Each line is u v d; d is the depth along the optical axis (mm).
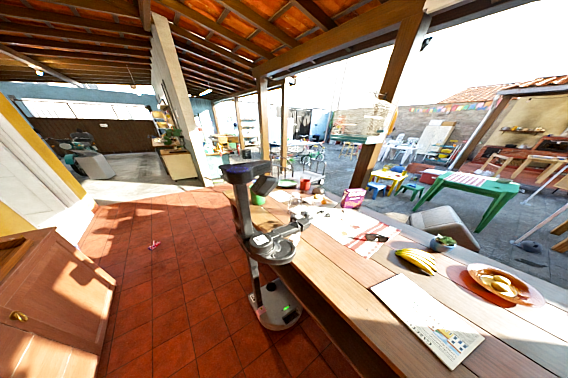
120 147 6097
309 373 893
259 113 2971
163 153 3246
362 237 1024
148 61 3407
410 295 675
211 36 2158
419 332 555
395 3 1136
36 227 1400
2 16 1868
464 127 6442
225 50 2421
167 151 3459
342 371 903
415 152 5670
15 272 665
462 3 966
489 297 682
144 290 1304
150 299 1240
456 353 506
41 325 688
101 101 5331
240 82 4232
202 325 1090
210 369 898
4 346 558
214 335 1041
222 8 1708
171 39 2073
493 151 5671
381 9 1204
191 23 1986
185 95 2426
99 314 1010
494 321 598
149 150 6607
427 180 3811
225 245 1796
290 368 909
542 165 5330
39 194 1878
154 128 6304
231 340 1019
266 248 568
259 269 1514
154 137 4963
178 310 1173
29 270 731
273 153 6275
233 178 472
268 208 1342
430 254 903
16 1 1683
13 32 2242
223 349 978
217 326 1087
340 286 713
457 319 595
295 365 921
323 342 1020
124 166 4665
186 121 2594
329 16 1570
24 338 618
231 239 1889
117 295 1263
